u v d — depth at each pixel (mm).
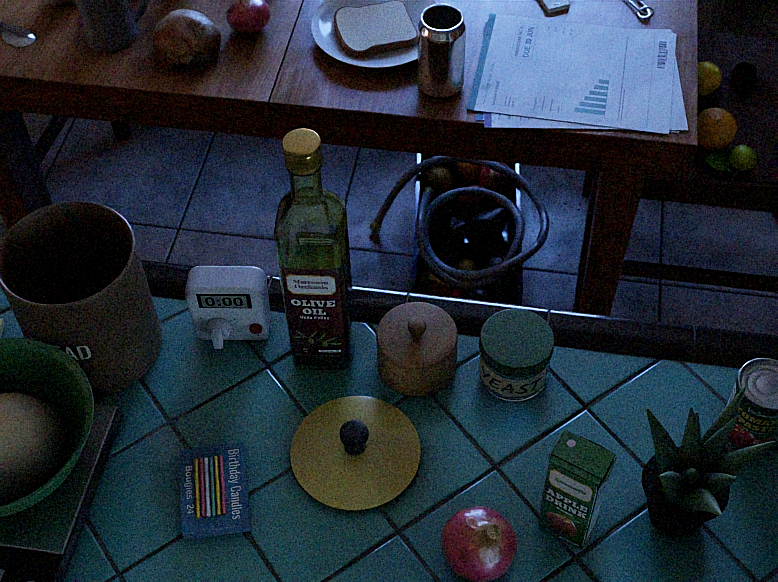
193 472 1032
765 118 1982
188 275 1096
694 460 930
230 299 1084
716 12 2487
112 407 1068
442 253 2291
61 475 938
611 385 1098
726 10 2883
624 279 2350
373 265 2387
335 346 1077
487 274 2156
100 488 1041
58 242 1095
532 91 1599
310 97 1608
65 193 2539
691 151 1542
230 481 1026
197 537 1005
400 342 1071
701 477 929
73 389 1022
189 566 991
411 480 1029
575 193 2502
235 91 1620
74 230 1090
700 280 2112
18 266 1068
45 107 1691
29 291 1098
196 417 1086
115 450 1066
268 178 2553
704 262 2370
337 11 1693
